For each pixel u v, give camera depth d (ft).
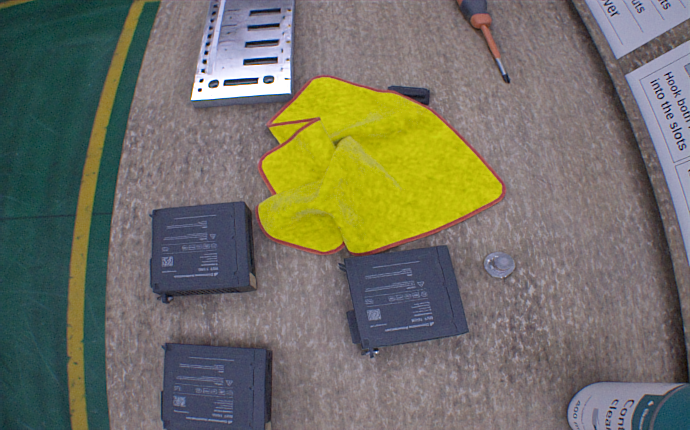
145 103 1.768
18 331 3.900
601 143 1.698
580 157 1.674
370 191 1.549
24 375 3.732
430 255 1.429
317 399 1.363
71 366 3.794
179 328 1.443
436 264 1.419
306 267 1.523
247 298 1.483
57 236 4.282
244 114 1.740
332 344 1.430
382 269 1.413
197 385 1.277
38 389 3.687
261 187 1.627
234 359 1.309
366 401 1.361
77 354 3.841
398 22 1.920
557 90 1.789
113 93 4.928
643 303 1.464
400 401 1.360
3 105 4.931
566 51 1.873
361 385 1.381
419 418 1.339
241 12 1.873
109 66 5.090
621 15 1.728
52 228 4.314
